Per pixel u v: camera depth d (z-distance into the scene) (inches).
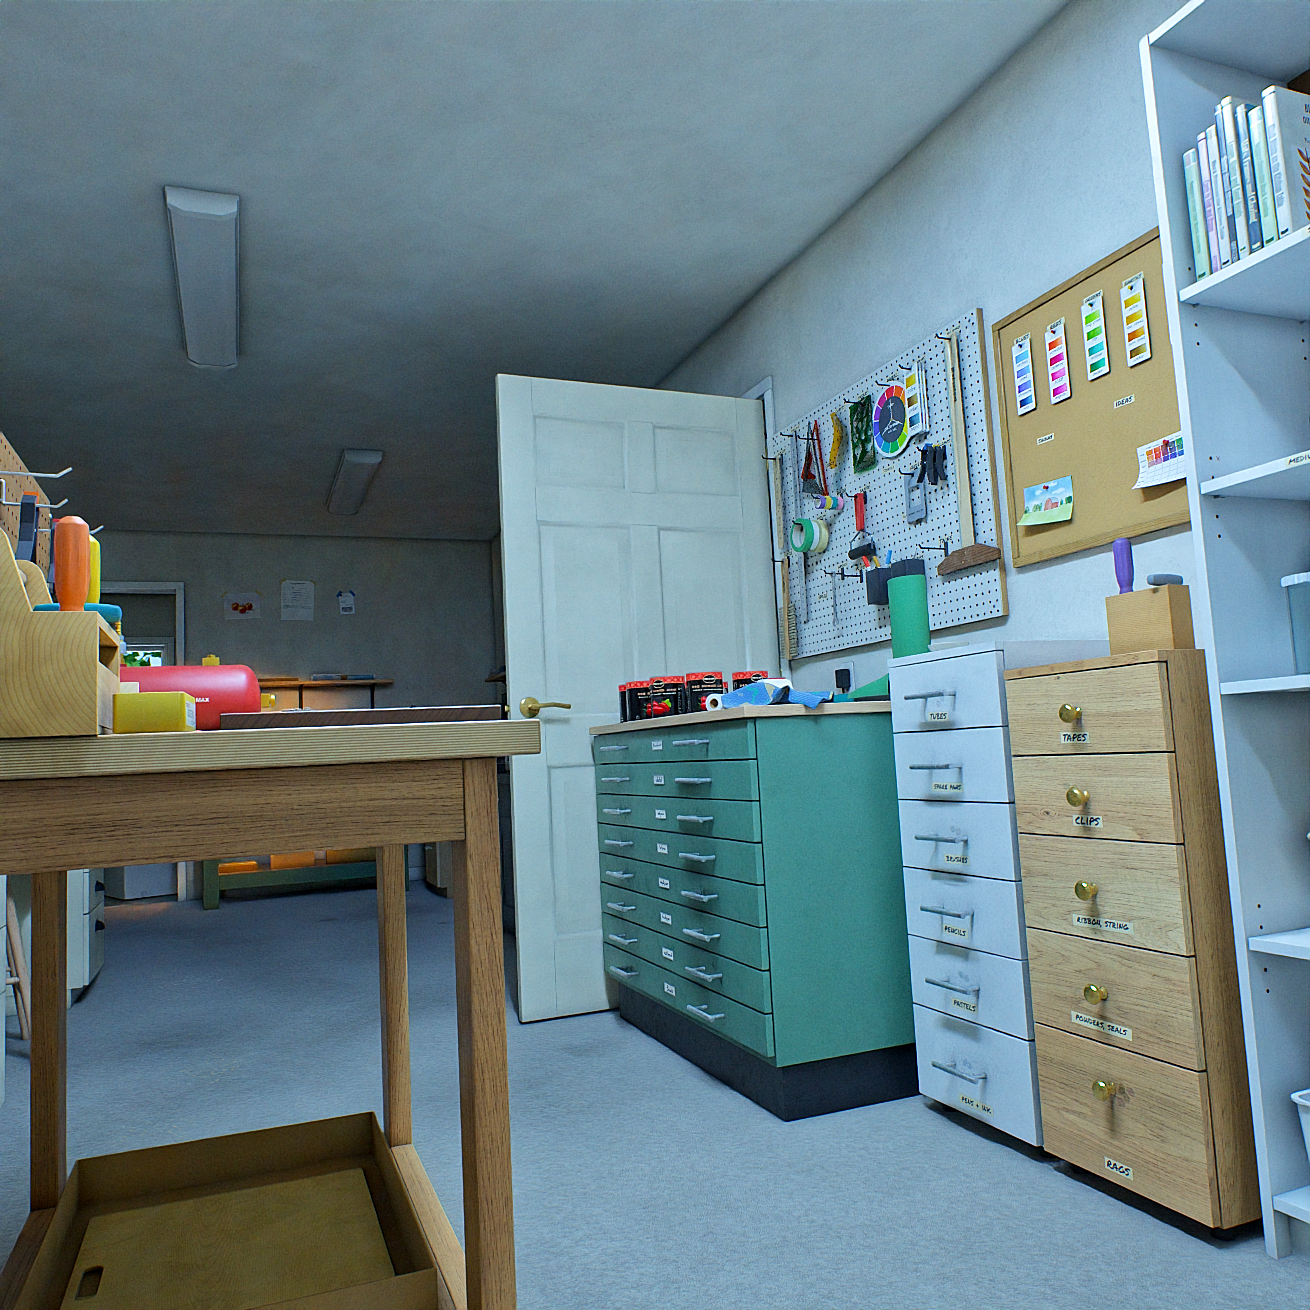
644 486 138.36
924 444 111.57
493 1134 43.59
